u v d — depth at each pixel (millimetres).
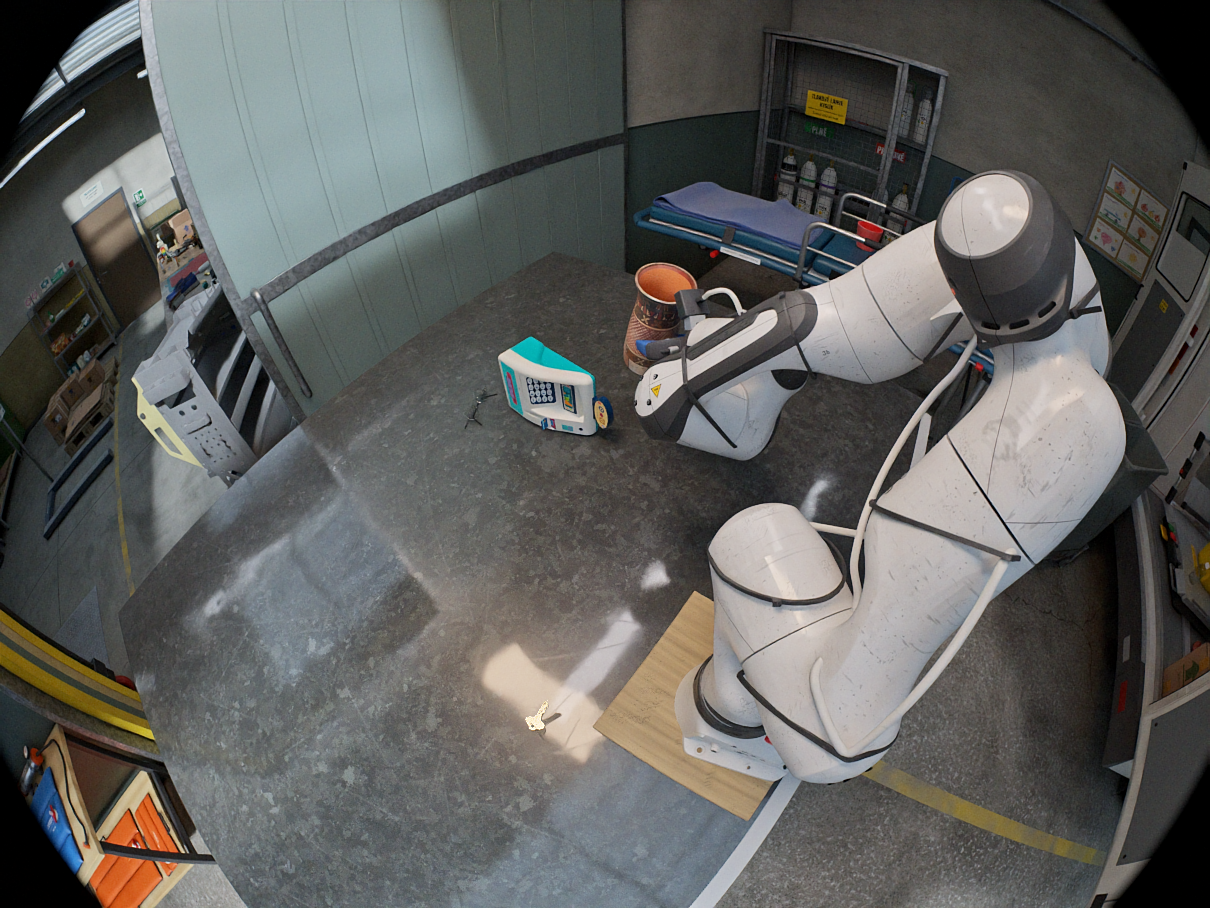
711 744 527
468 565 764
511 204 1427
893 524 242
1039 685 1180
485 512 834
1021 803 870
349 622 685
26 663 394
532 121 1272
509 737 576
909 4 1540
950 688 1286
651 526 807
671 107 1878
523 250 1595
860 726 237
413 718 586
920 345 314
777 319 378
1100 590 1374
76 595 1427
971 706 1216
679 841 468
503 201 1392
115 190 2824
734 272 3225
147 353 3308
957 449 214
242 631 651
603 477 879
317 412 1034
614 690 624
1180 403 906
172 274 2452
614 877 435
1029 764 970
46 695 441
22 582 1337
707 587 728
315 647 649
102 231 2961
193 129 493
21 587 1305
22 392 2465
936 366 2534
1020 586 1505
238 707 552
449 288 1414
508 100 1146
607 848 465
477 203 1309
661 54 1587
